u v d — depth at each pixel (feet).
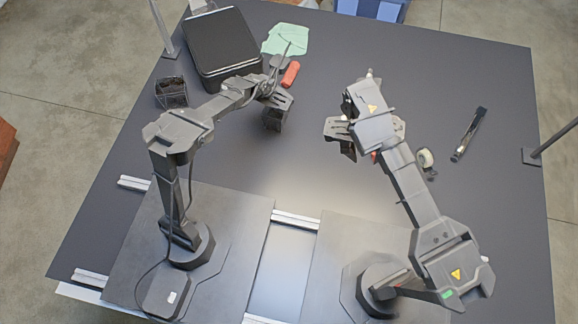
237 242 3.255
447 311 3.011
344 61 4.404
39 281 5.382
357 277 3.062
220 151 3.813
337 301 3.038
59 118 6.717
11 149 6.258
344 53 4.464
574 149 6.564
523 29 7.960
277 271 3.261
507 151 3.861
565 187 6.211
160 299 2.858
